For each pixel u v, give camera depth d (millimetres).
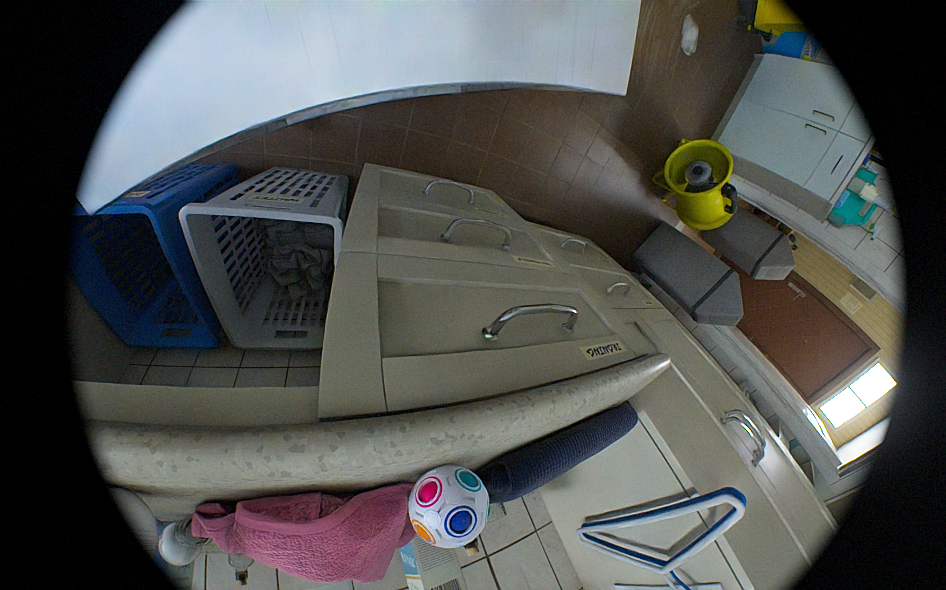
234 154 490
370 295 239
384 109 601
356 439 118
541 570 418
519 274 395
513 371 231
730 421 398
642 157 1041
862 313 1040
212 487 83
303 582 260
